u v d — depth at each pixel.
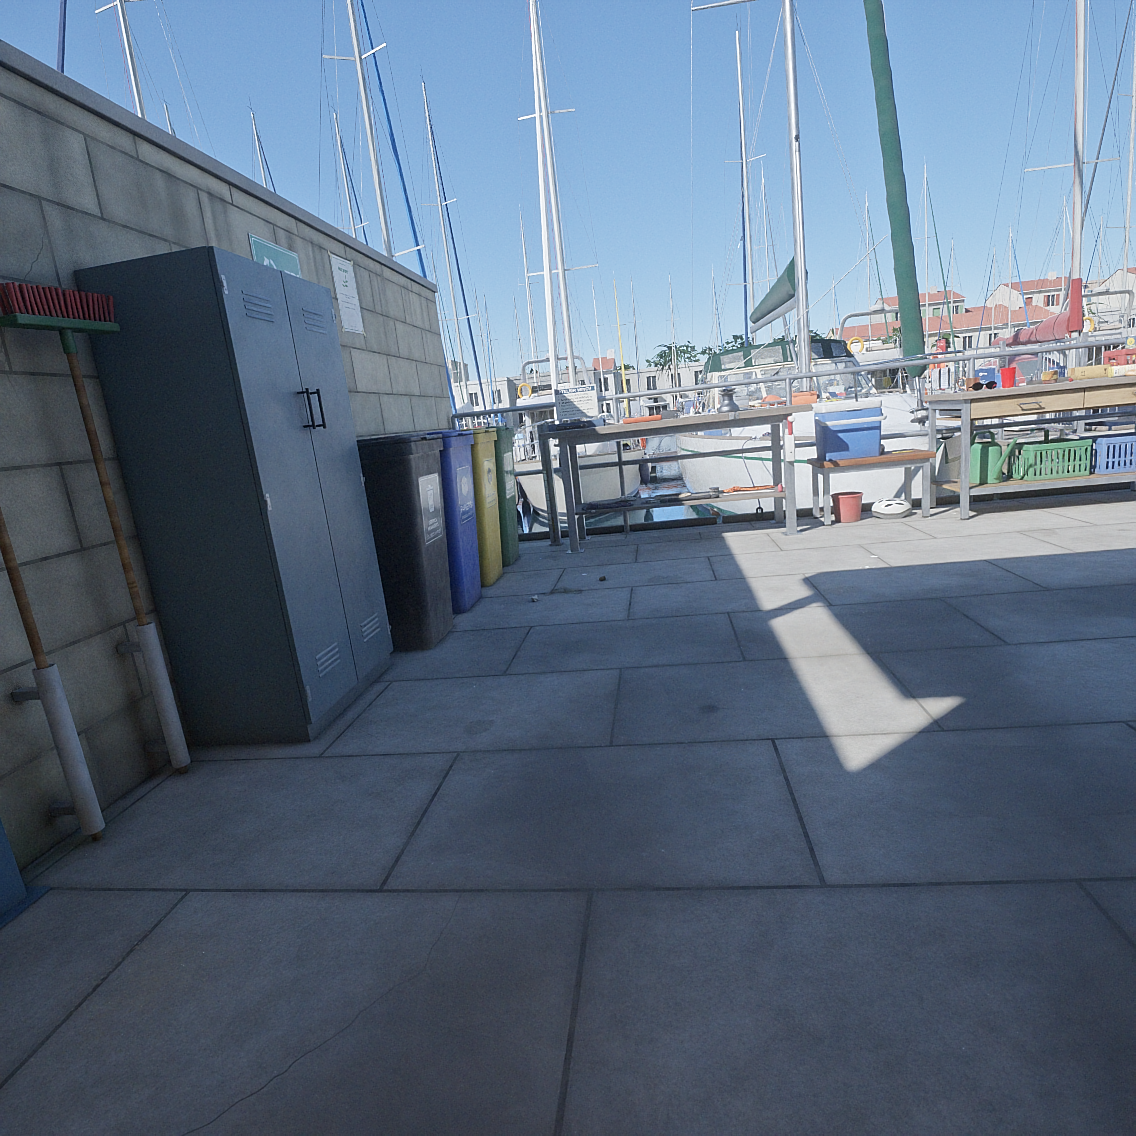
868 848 1.357
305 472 2.218
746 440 7.924
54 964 1.275
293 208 3.100
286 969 1.208
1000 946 1.081
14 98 1.726
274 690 2.123
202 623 2.099
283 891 1.429
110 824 1.777
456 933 1.255
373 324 3.968
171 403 1.940
